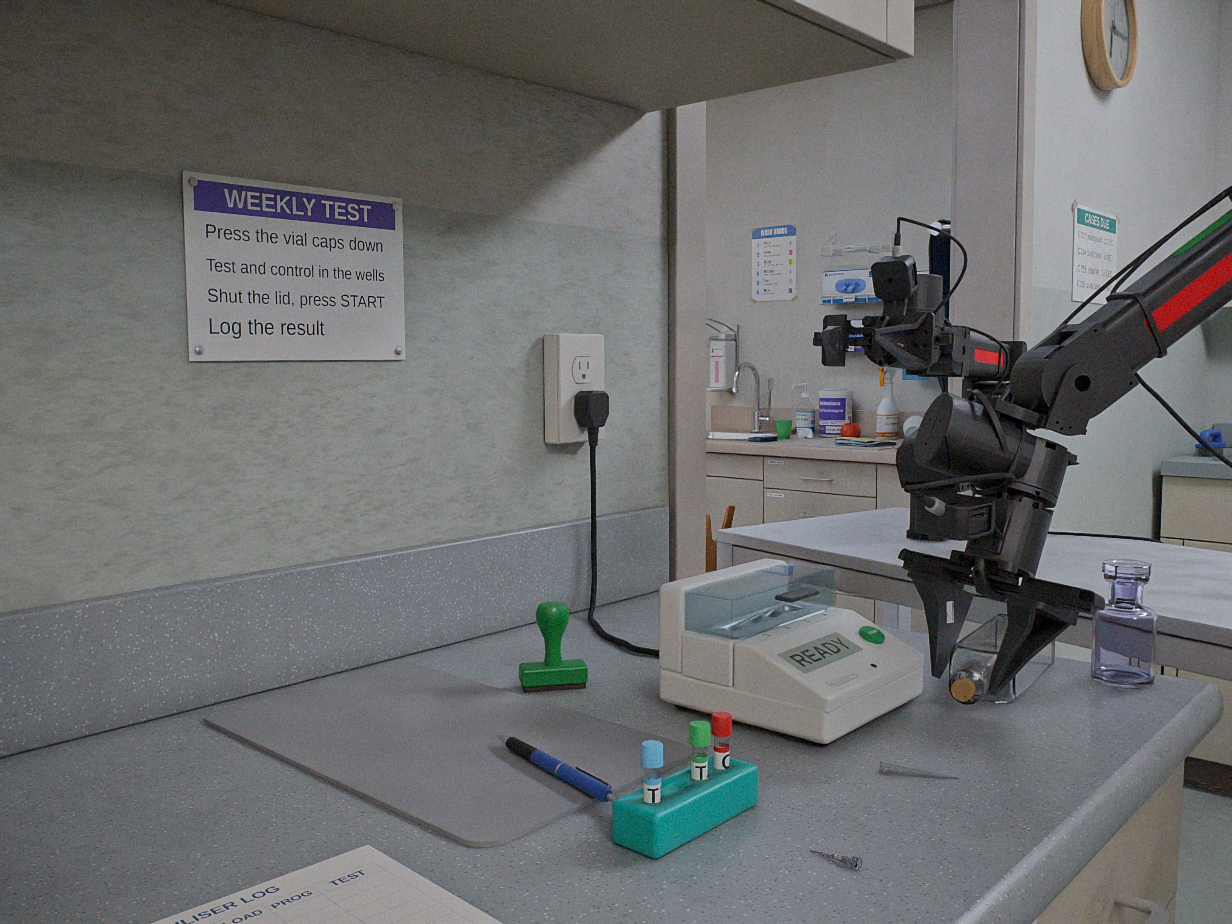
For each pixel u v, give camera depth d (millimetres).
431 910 513
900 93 3856
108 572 798
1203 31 3017
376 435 974
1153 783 726
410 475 1005
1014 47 2019
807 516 3579
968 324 2122
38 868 570
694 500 1313
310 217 906
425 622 1003
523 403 1108
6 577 744
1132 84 2549
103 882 555
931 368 1356
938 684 892
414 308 998
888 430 3831
